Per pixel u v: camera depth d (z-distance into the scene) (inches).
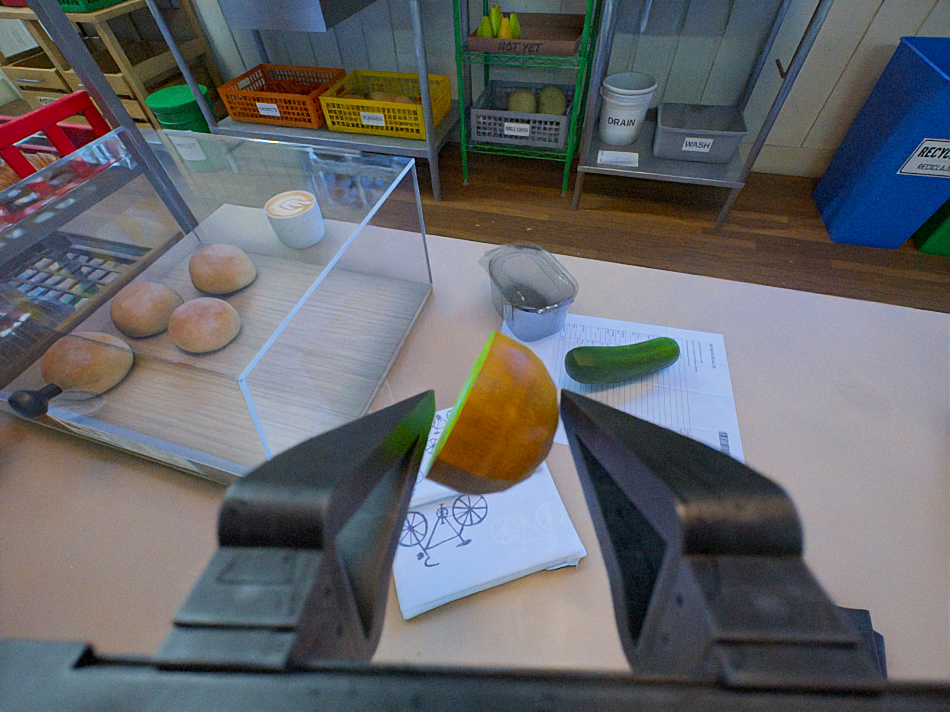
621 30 76.43
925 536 15.73
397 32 87.47
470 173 91.67
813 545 15.70
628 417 4.24
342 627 3.11
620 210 80.47
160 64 91.22
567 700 2.07
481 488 4.91
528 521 16.20
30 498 18.17
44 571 16.27
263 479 2.98
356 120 82.70
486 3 77.62
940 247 67.34
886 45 67.96
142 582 15.87
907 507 16.41
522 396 4.69
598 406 4.67
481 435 4.56
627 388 20.39
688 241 73.66
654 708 2.03
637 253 72.19
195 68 103.89
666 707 2.03
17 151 23.82
